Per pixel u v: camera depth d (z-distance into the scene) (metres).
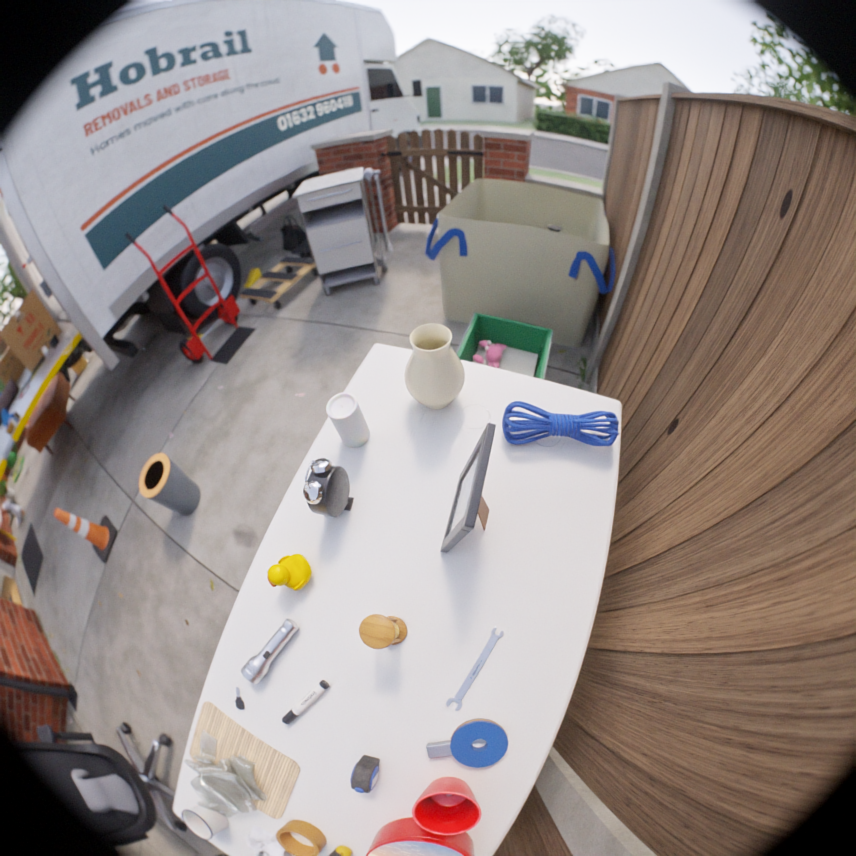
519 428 0.679
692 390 0.535
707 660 0.254
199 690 0.925
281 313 2.278
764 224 0.263
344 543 0.625
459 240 1.545
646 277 0.935
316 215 1.959
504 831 0.276
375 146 2.104
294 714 0.417
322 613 0.548
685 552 0.425
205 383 1.944
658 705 0.294
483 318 1.643
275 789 0.316
